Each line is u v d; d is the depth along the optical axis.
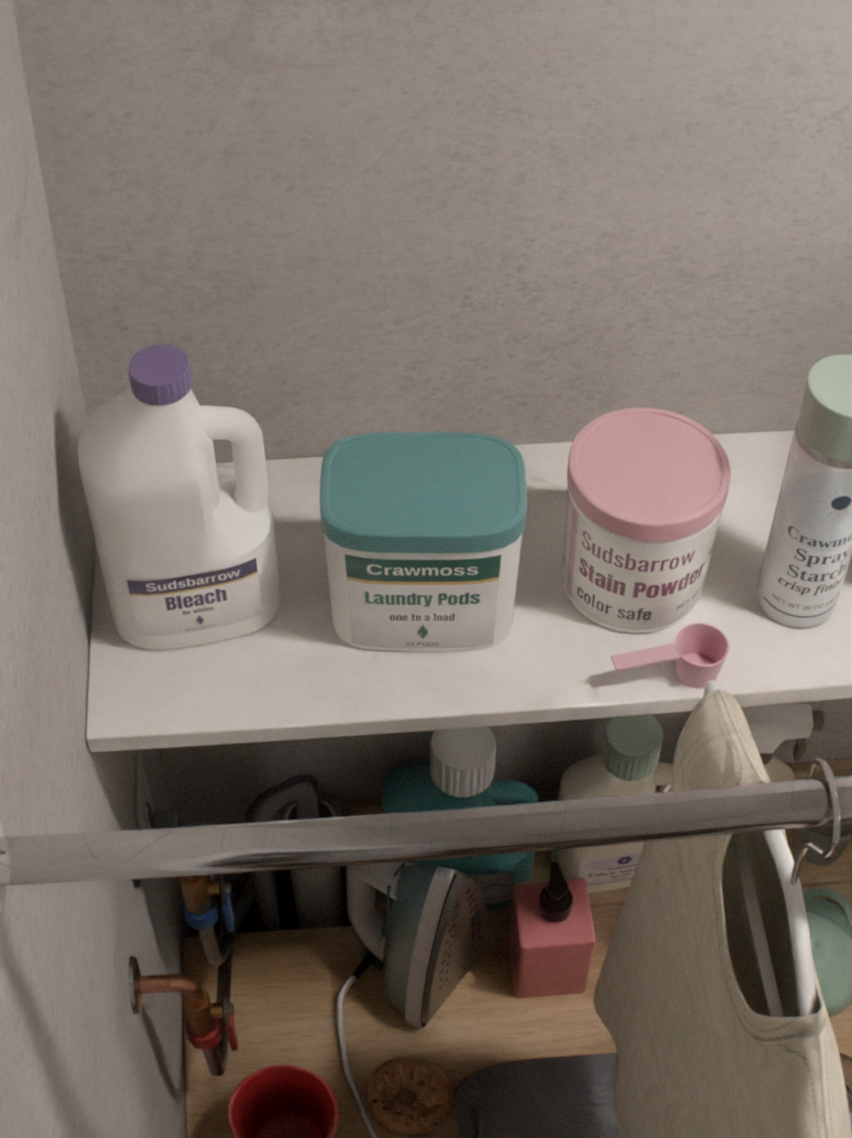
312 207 1.203
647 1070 1.249
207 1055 1.486
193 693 1.247
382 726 1.240
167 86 1.106
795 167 1.213
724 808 0.825
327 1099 1.592
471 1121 1.600
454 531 1.169
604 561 1.231
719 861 0.990
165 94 1.111
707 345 1.351
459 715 1.239
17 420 1.022
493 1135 1.544
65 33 1.062
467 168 1.189
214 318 1.277
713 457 1.227
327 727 1.235
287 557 1.335
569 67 1.127
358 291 1.271
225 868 0.810
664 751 1.825
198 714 1.235
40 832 1.006
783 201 1.238
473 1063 1.704
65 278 1.229
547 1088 1.606
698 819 0.824
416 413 1.381
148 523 1.155
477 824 0.817
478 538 1.168
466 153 1.178
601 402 1.392
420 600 1.222
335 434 1.391
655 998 1.203
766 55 1.131
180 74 1.099
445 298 1.285
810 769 0.860
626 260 1.272
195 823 1.570
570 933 1.663
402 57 1.108
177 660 1.267
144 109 1.118
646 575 1.229
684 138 1.184
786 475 1.201
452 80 1.127
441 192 1.204
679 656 1.235
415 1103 1.657
